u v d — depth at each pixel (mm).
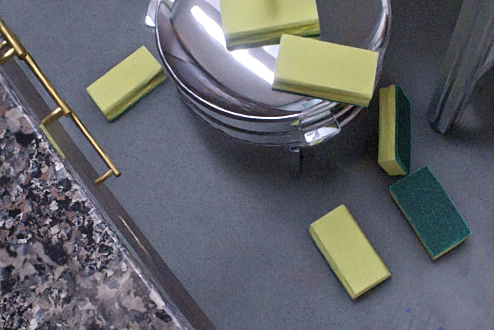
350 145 1270
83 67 1396
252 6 1019
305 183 1253
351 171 1252
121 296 275
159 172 1292
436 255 1138
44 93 1384
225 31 1013
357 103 1001
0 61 605
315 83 978
